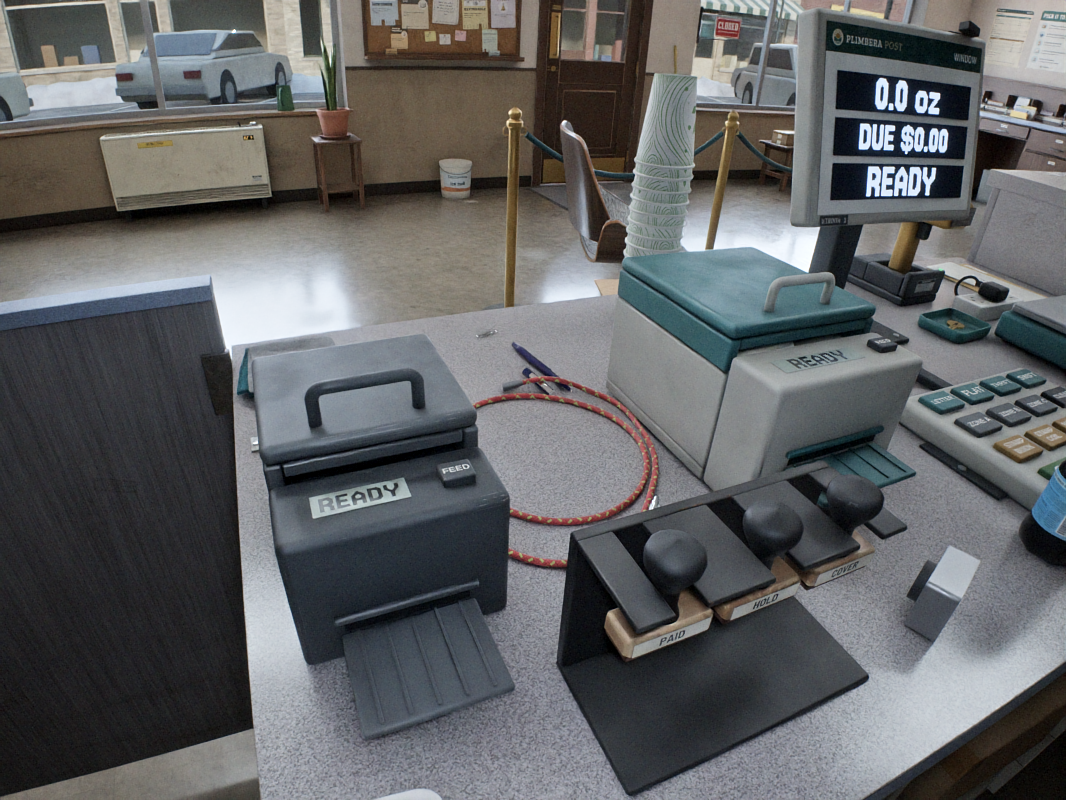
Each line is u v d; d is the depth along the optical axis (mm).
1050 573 502
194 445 805
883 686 408
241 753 1211
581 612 381
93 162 4192
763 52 6096
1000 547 529
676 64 5536
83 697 939
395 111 4875
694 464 593
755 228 4828
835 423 523
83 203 4297
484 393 717
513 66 5050
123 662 937
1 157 3922
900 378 530
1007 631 448
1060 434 630
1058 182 1171
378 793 338
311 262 3695
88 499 780
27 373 672
